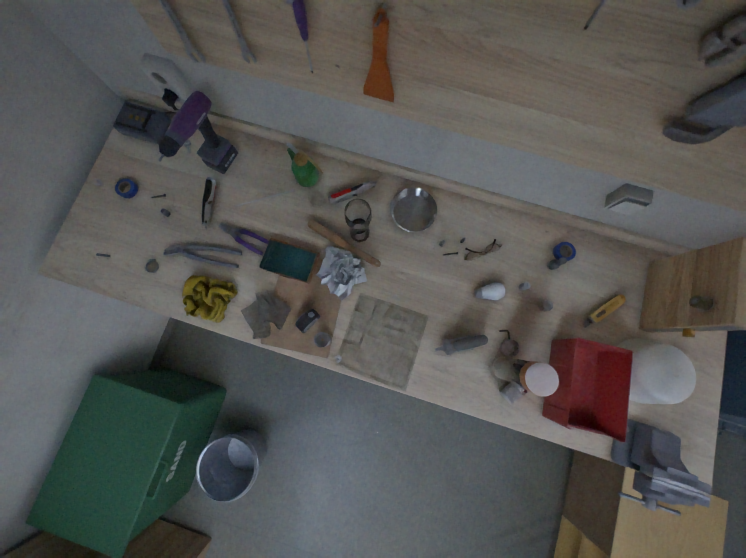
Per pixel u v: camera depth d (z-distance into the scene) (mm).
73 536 1228
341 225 1029
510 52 535
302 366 1817
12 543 1271
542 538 1656
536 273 1000
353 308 979
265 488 1699
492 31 511
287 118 960
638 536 1249
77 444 1289
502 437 1748
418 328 966
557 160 742
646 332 966
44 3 806
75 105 1021
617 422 826
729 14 404
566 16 460
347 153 1022
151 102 1089
